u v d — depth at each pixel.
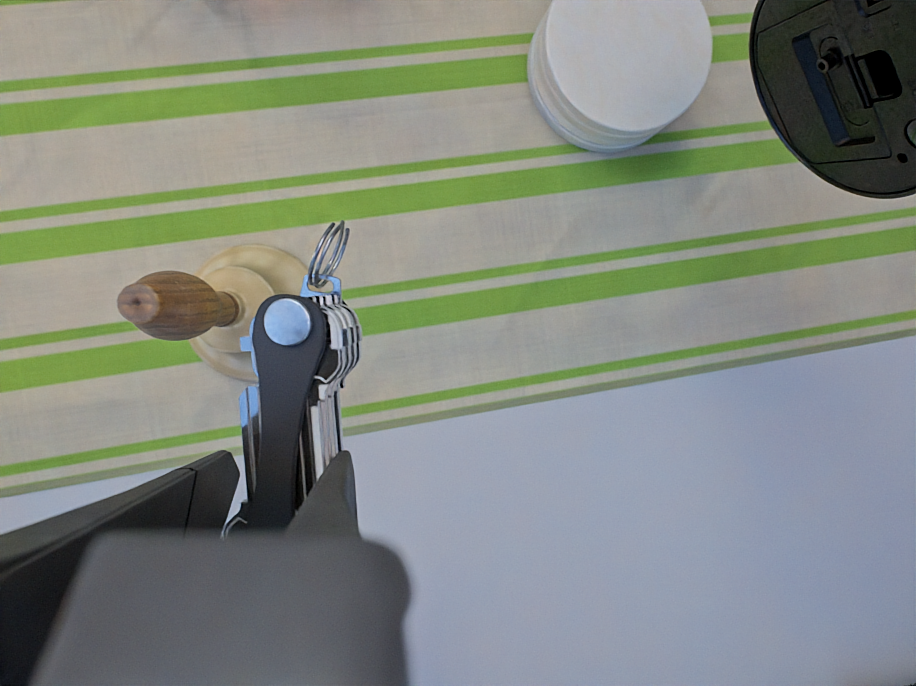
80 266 0.313
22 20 0.306
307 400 0.130
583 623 0.359
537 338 0.349
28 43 0.307
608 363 0.355
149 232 0.317
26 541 0.083
